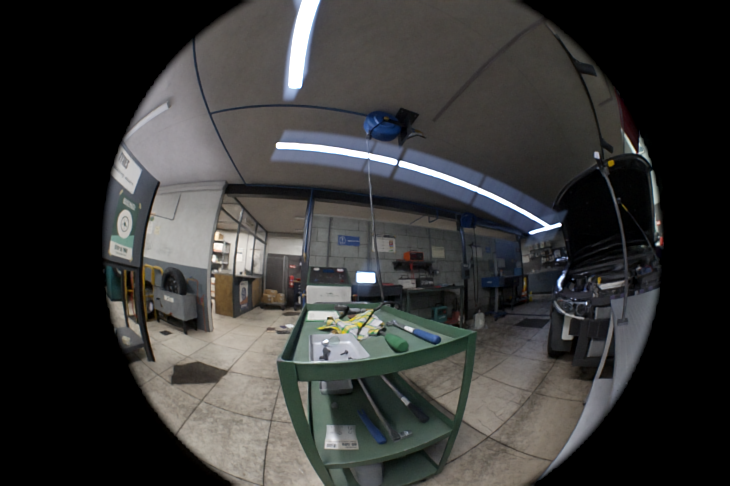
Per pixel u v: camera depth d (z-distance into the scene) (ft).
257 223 13.456
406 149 6.138
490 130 4.483
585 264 3.781
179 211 4.970
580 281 2.926
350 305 3.113
